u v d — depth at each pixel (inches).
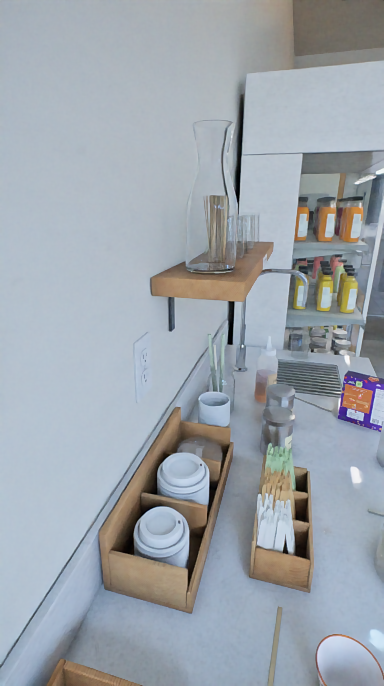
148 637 19.71
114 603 21.33
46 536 17.40
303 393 45.40
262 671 18.36
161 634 19.84
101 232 19.51
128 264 23.04
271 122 50.44
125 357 23.93
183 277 26.33
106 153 19.28
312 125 49.37
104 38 18.17
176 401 34.90
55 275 16.09
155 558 21.33
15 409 14.49
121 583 21.43
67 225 16.60
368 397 37.09
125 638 19.67
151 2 22.83
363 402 37.52
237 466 32.32
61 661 16.64
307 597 21.72
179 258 33.10
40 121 14.36
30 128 13.88
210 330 49.50
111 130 19.56
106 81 18.67
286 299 57.80
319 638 19.74
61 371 17.21
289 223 54.04
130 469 25.95
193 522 24.66
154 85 24.35
